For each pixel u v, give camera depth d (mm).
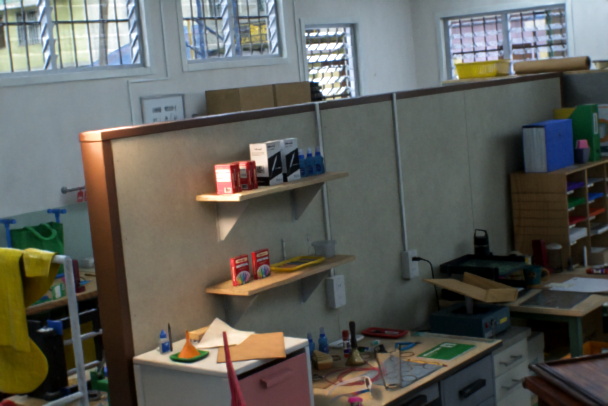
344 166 4216
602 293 4574
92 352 6070
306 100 7545
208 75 7340
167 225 3443
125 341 3296
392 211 4490
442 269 4722
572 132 5383
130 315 3316
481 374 3918
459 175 4938
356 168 4282
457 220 4924
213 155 3615
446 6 9169
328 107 4125
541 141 5157
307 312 4029
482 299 4188
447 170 4851
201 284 3569
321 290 4098
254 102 7103
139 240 3345
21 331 3112
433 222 4754
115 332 3310
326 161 4122
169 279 3450
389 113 4471
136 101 6809
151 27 6911
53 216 6283
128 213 3308
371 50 8914
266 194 3529
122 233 3289
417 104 4647
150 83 6906
